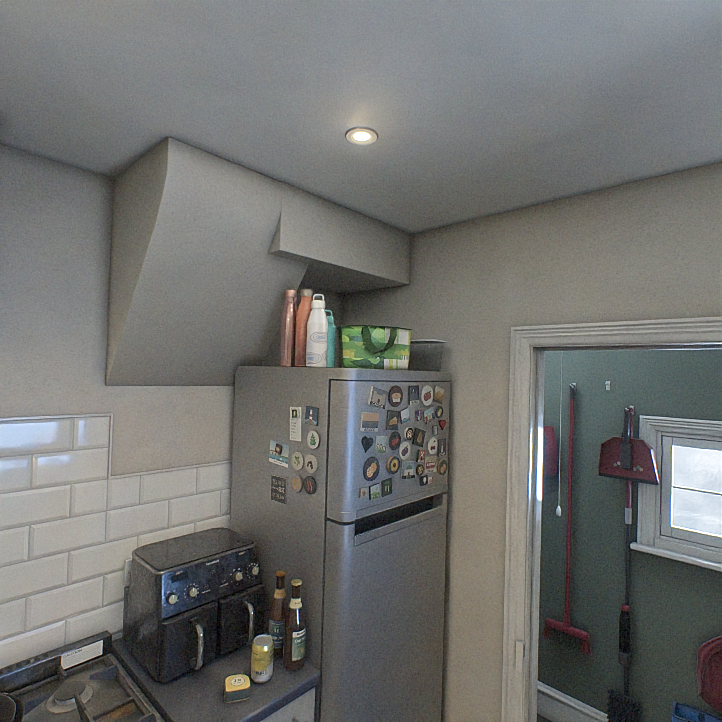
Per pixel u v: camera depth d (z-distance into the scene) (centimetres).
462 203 166.1
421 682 168.5
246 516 174.3
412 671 164.3
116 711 124.9
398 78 96.9
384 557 152.1
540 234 163.8
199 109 110.7
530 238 166.3
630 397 224.8
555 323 159.1
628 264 144.1
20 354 135.3
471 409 180.5
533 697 165.2
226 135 122.7
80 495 146.5
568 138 119.0
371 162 135.9
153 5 79.3
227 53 90.8
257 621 154.5
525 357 165.1
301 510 152.0
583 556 237.2
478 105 105.7
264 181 146.7
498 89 99.6
